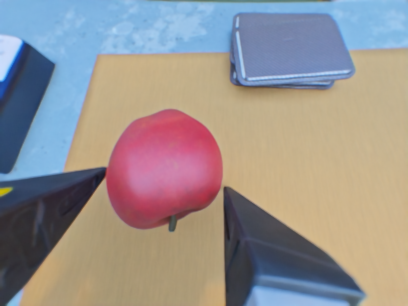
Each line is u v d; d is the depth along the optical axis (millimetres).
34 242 57
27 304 111
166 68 164
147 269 113
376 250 109
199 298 106
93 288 111
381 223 114
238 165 131
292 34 142
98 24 189
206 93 152
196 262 112
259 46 140
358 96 144
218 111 146
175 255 114
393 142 130
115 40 180
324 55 134
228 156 134
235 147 136
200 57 165
